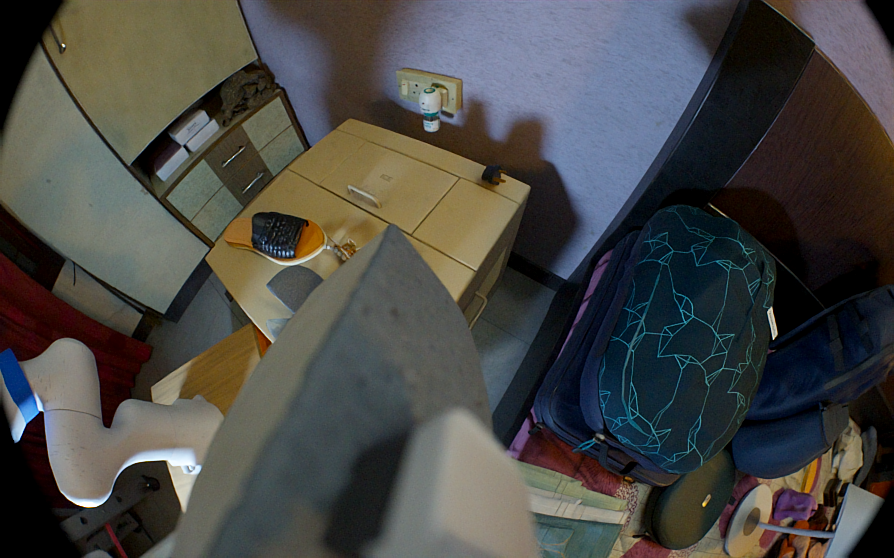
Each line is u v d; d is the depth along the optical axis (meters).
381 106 0.742
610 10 0.276
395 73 0.610
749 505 0.244
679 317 0.240
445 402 0.053
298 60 0.710
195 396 0.401
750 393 0.192
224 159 0.801
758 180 0.267
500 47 0.434
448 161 0.575
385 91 0.681
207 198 0.805
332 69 0.689
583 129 0.493
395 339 0.051
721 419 0.185
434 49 0.502
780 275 0.324
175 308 0.883
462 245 0.477
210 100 0.937
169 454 0.232
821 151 0.155
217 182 0.818
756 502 0.242
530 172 0.670
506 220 0.504
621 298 0.319
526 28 0.377
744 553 0.178
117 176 0.446
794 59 0.113
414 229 0.494
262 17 0.571
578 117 0.477
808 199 0.211
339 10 0.484
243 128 0.810
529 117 0.541
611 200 0.591
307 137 1.144
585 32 0.331
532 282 1.061
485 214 0.509
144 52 0.321
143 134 0.485
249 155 0.902
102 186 0.397
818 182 0.183
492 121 0.602
